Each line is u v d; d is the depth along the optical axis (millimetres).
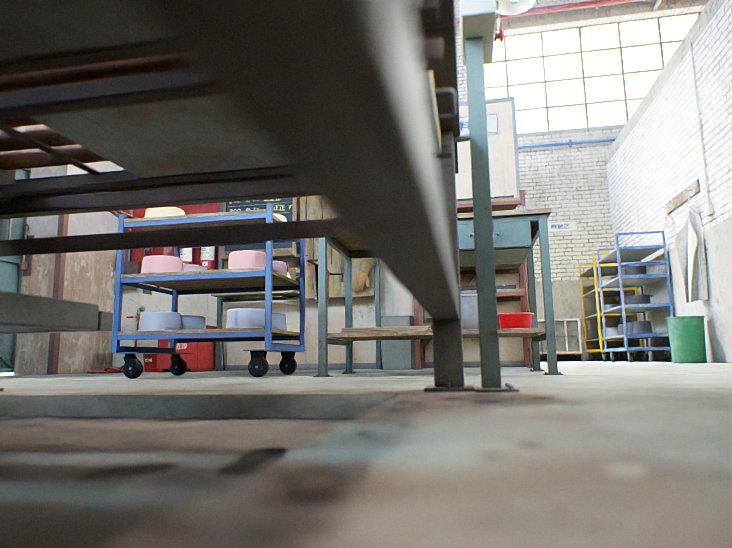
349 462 465
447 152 1343
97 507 558
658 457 464
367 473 419
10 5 769
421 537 268
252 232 1617
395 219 393
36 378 3334
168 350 3451
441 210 557
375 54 179
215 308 5047
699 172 4984
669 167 5696
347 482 389
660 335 5681
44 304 1449
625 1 8223
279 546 258
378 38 171
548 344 2520
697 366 3618
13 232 4633
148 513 523
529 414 822
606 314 6882
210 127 1181
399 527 284
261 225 1615
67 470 753
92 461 819
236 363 4927
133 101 1050
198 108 1092
